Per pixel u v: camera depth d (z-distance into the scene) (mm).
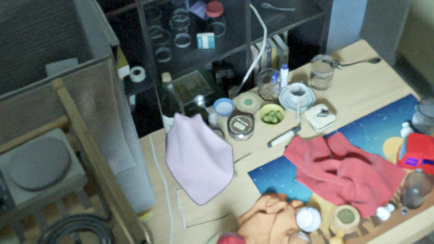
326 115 1819
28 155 914
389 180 1711
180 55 1956
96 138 1337
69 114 882
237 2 1881
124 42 2008
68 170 903
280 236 1604
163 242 1632
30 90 1130
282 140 1817
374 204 1656
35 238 877
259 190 1718
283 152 1788
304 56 2371
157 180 1760
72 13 1480
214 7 1934
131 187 1576
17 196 878
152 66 1819
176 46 1983
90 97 1230
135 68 1904
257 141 1830
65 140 942
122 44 2003
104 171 814
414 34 3055
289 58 2379
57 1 1431
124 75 1821
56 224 885
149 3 2094
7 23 1408
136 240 752
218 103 1903
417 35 3035
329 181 1685
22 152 919
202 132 1741
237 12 1921
